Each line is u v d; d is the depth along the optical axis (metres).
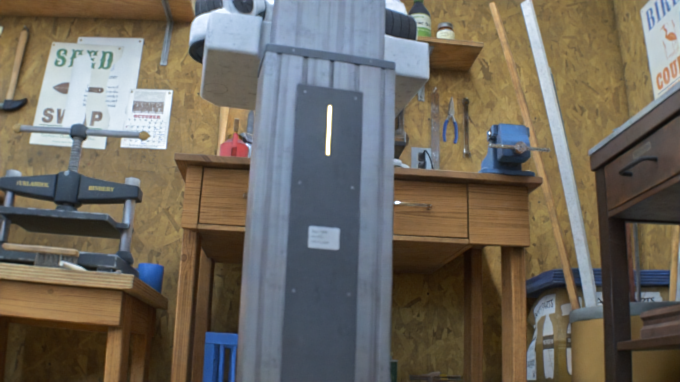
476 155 2.304
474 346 1.947
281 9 1.084
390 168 1.039
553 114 1.649
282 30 1.074
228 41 1.130
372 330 0.959
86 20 2.279
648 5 2.293
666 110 1.131
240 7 1.289
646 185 1.209
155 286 1.923
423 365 2.070
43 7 2.200
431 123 2.303
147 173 2.144
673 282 1.686
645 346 1.173
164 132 2.191
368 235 0.998
